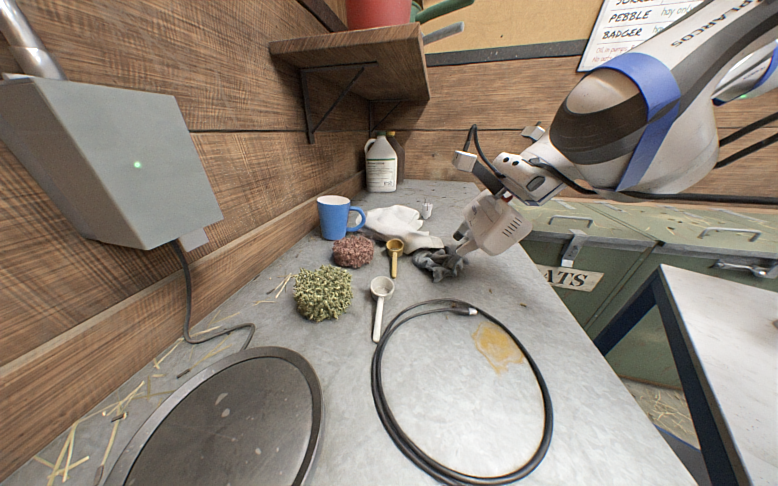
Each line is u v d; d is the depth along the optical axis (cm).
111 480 16.9
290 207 57.2
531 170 28.1
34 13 18.5
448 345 29.7
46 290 21.0
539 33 88.5
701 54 15.3
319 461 19.3
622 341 91.6
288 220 52.2
